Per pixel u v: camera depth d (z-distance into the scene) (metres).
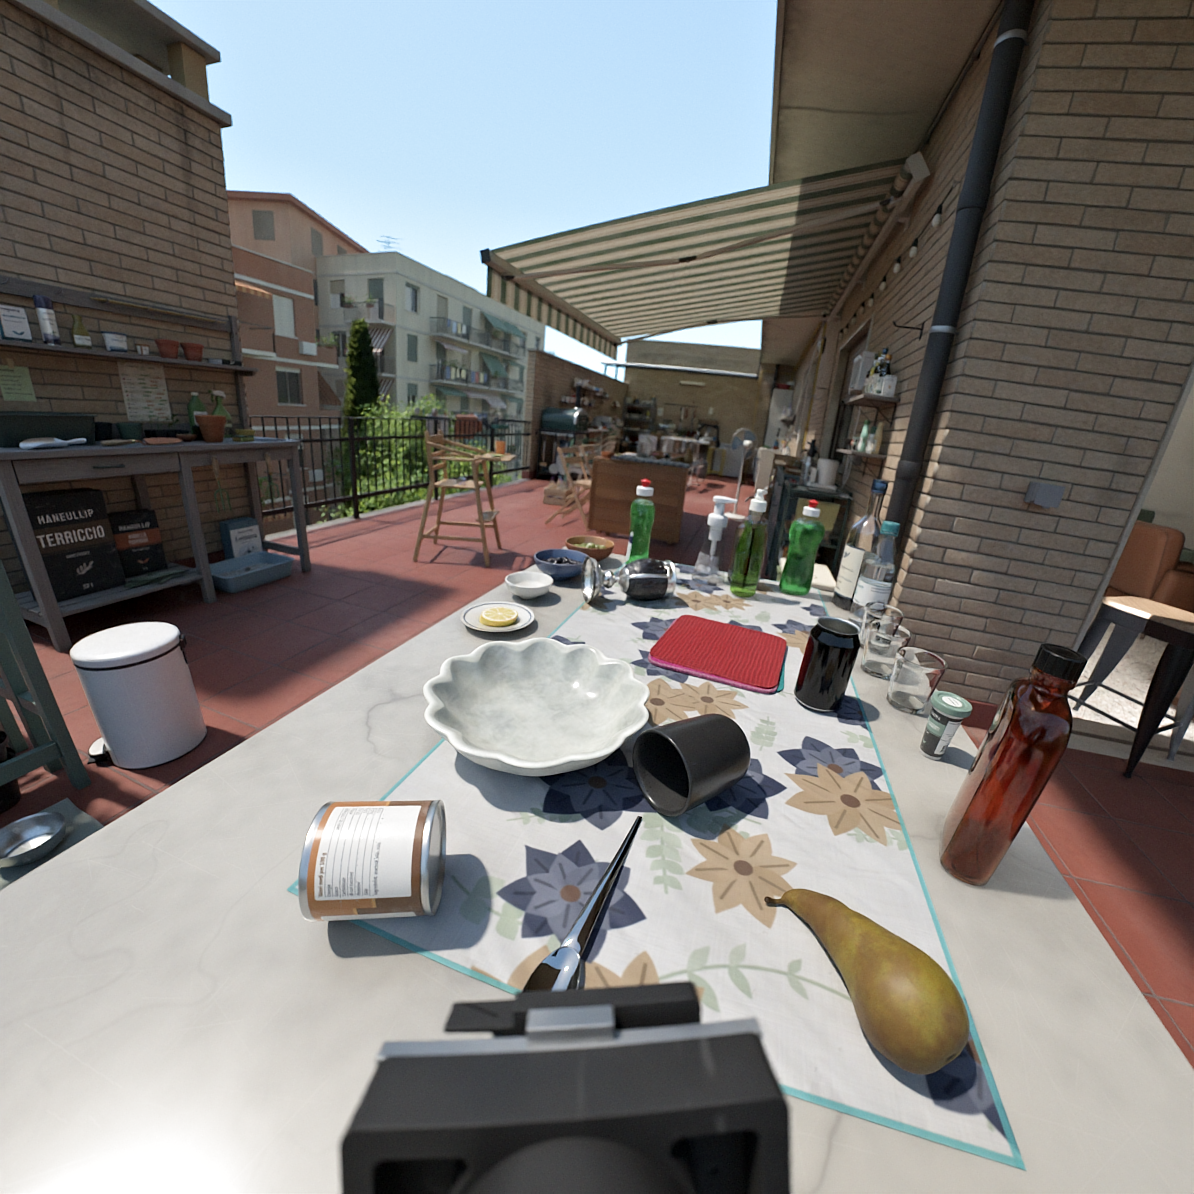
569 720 0.511
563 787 0.433
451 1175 0.095
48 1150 0.169
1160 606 1.743
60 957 0.237
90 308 1.881
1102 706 2.190
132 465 1.850
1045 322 1.436
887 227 2.646
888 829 0.411
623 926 0.308
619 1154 0.085
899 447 2.159
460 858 0.346
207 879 0.297
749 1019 0.113
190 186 2.141
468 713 0.492
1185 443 4.912
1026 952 0.303
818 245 3.178
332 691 0.530
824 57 1.944
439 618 2.459
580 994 0.118
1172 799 1.535
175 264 2.166
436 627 0.721
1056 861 1.249
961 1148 0.203
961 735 0.569
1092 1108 0.219
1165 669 1.561
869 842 0.395
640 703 0.485
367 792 0.395
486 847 0.359
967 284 1.584
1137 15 1.134
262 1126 0.189
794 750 0.518
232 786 0.377
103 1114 0.183
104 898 0.272
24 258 1.653
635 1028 0.114
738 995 0.270
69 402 1.892
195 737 1.342
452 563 3.334
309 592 2.583
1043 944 0.309
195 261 2.250
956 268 1.519
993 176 1.455
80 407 1.933
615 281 3.624
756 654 0.724
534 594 0.843
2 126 1.510
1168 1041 0.249
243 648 1.931
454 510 5.020
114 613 2.071
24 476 1.520
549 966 0.274
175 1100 0.192
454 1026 0.112
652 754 0.446
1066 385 1.473
